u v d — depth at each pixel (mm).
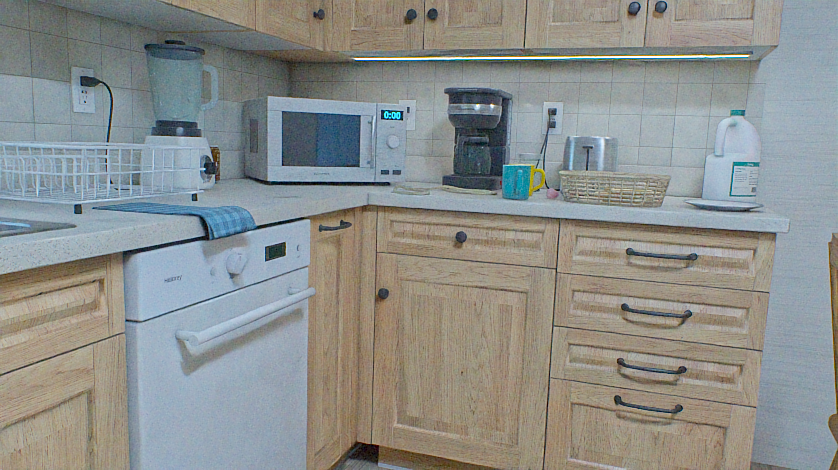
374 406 2081
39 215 1166
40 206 1303
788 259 2185
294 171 2111
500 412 1947
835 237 1500
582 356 1846
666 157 2259
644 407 1763
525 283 1871
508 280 1886
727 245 1687
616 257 1787
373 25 2226
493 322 1918
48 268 958
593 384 1845
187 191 1480
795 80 2112
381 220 1991
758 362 1698
